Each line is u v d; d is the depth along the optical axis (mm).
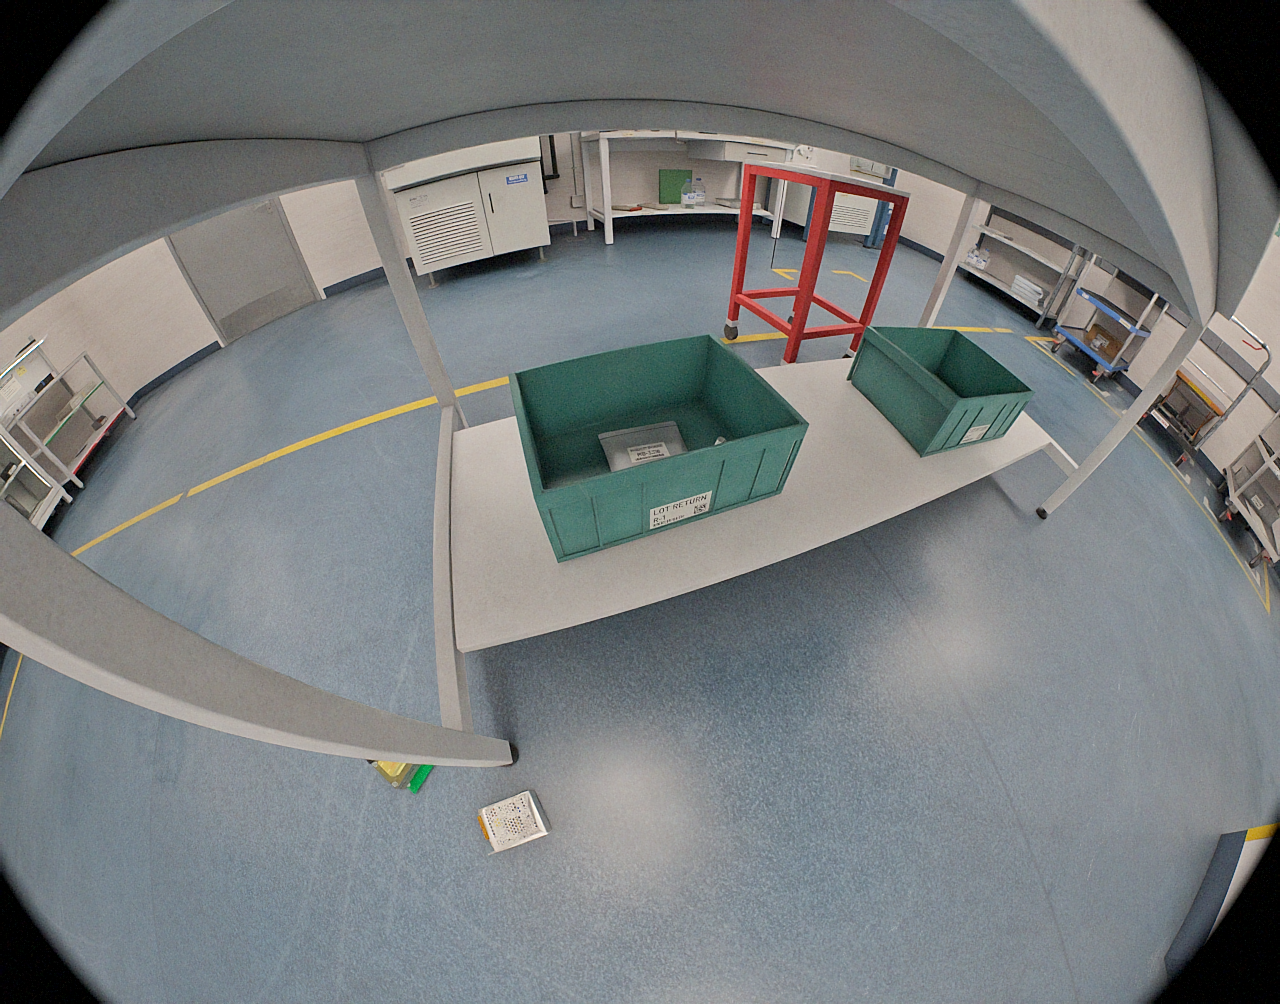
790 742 560
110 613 69
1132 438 1096
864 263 2406
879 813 455
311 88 119
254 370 1729
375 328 1787
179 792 393
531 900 407
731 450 490
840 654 652
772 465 557
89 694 453
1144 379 1310
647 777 541
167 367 2098
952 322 1741
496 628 505
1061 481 905
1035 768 421
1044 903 235
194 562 815
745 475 553
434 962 314
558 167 2397
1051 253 1736
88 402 1415
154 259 1408
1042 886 261
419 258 1904
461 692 459
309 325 2082
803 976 292
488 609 524
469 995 281
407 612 739
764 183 2846
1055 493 750
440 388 810
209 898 264
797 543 575
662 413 771
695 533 596
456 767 546
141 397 2090
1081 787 354
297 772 499
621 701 627
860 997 242
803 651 663
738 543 581
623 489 483
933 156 529
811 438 730
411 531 877
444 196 1669
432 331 1640
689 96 422
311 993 210
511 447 739
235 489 1023
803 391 836
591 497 473
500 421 795
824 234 795
